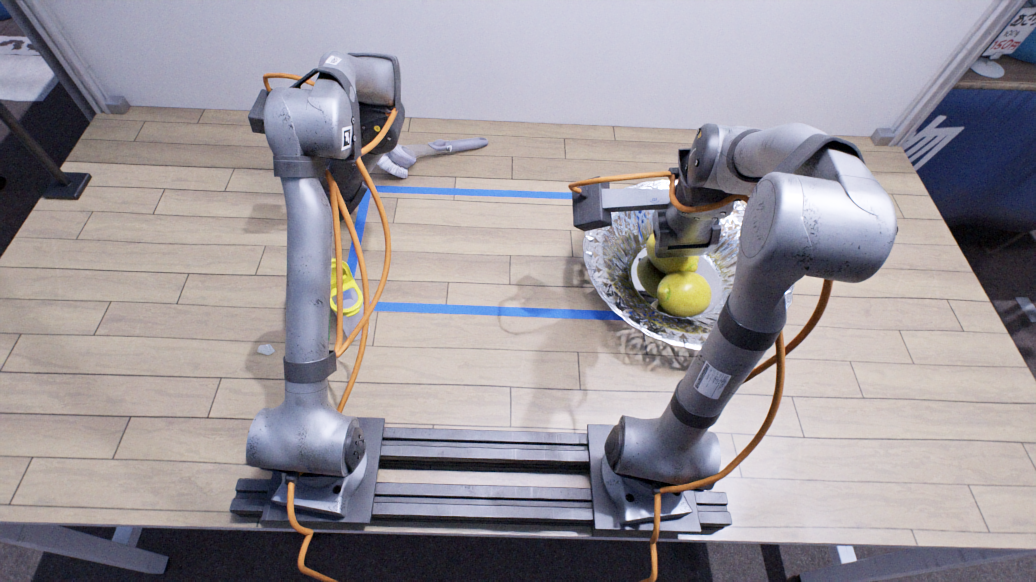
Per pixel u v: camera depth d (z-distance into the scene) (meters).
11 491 0.713
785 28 0.973
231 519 0.704
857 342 0.886
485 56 1.031
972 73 1.355
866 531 0.724
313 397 0.586
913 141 1.471
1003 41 1.307
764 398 0.825
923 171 1.594
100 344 0.835
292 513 0.605
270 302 0.888
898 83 1.063
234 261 0.930
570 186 0.720
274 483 0.687
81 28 0.998
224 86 1.098
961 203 1.665
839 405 0.823
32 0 0.926
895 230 0.331
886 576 1.102
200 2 0.953
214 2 0.953
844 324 0.904
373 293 0.904
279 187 1.029
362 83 0.643
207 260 0.929
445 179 1.056
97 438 0.755
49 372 0.806
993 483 0.766
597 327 0.884
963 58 0.982
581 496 0.697
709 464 0.589
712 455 0.591
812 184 0.344
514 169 1.079
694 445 0.565
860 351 0.877
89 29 1.000
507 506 0.687
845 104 1.106
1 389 0.789
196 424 0.771
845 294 0.939
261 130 0.819
